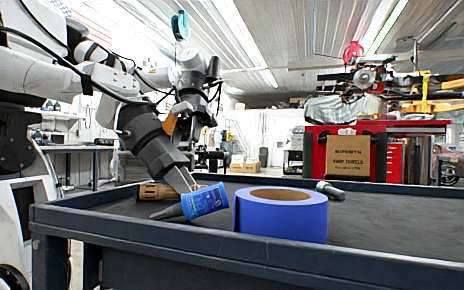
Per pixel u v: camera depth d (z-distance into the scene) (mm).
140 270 320
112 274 335
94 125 4683
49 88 420
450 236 295
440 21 4828
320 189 530
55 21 648
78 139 4363
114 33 5102
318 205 254
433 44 5918
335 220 354
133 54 5672
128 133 442
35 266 316
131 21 5159
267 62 7521
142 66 5987
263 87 10702
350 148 1496
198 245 237
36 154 671
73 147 3463
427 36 5513
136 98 487
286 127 12163
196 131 530
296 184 660
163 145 456
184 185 448
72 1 4156
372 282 189
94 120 4680
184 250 243
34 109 3437
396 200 503
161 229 251
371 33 5456
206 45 6340
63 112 3833
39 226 311
